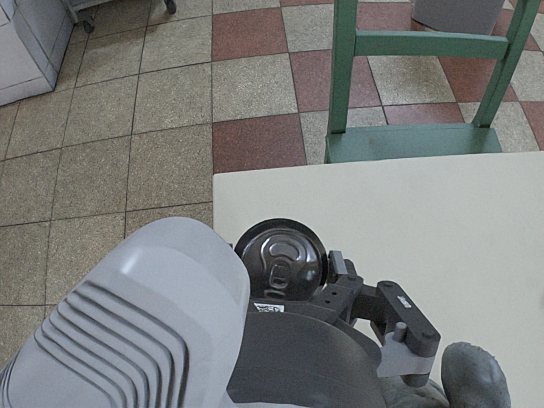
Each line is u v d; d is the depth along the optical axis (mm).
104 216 1292
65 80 1564
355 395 97
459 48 683
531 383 369
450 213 457
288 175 483
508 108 1434
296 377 95
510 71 717
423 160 487
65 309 64
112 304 58
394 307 183
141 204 1306
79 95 1519
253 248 235
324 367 103
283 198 471
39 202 1323
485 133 855
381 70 1510
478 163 484
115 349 60
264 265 234
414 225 453
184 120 1437
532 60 1552
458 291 419
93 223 1283
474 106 1437
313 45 1572
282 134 1398
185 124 1429
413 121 1410
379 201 466
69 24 1667
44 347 63
